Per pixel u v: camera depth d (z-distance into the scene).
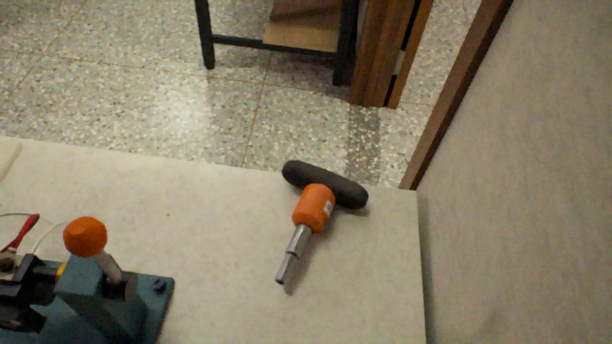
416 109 1.605
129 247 0.366
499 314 0.244
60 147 0.427
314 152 1.437
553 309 0.195
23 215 0.377
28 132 1.404
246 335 0.327
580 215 0.184
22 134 1.397
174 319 0.331
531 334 0.209
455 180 0.346
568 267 0.188
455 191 0.343
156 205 0.393
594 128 0.183
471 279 0.289
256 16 1.910
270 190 0.413
